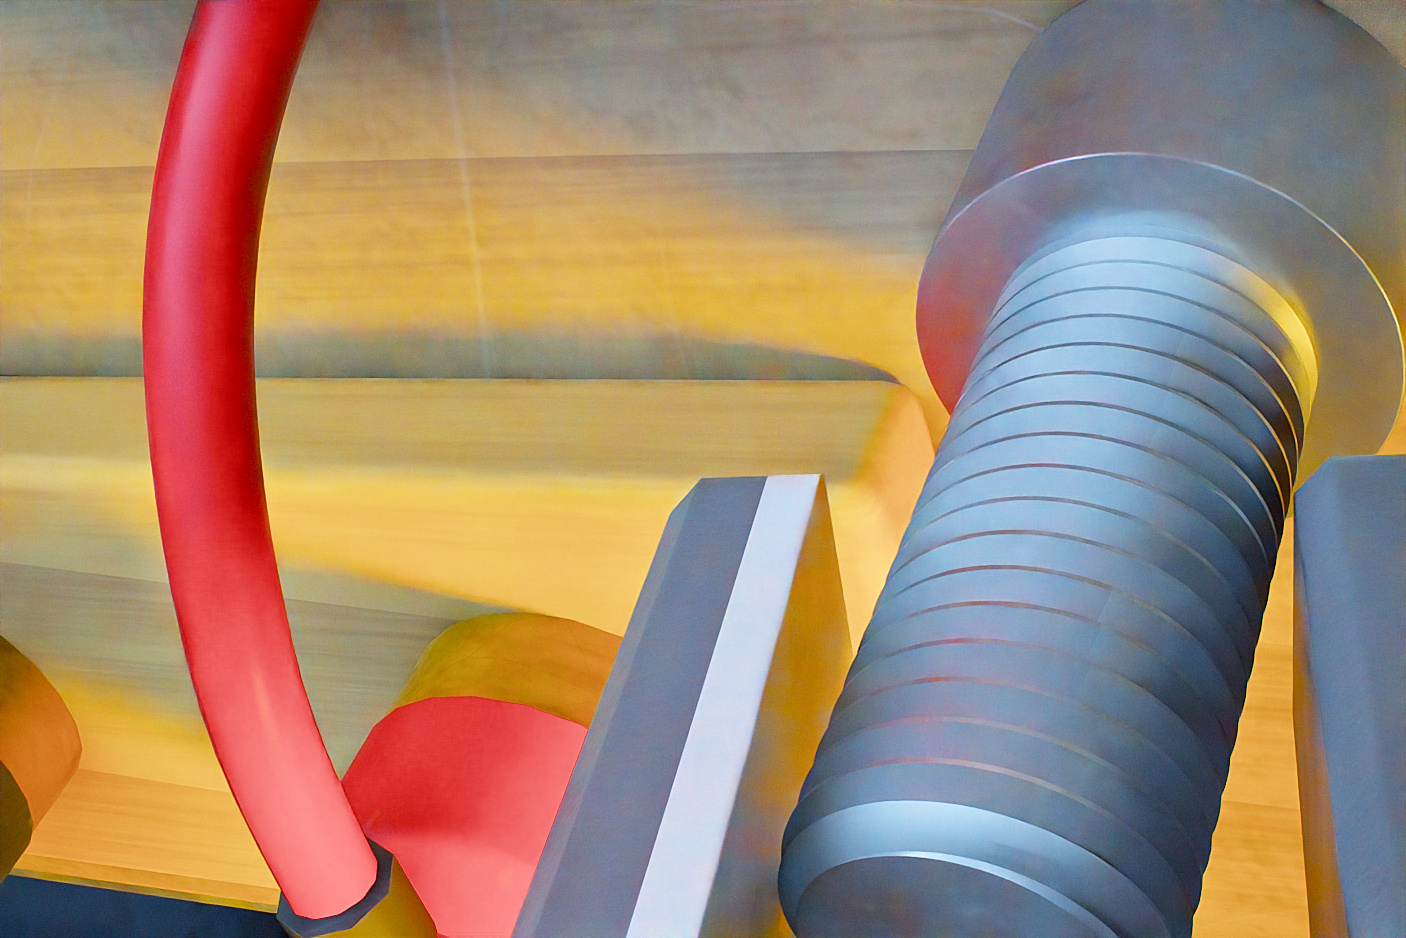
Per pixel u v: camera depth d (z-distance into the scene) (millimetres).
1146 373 112
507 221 167
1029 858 91
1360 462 110
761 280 162
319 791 145
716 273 163
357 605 184
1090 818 92
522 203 165
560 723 167
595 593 171
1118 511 104
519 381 177
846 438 158
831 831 95
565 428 169
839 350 164
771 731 101
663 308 168
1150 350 112
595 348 174
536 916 88
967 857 91
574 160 160
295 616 189
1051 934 92
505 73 157
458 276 174
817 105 149
